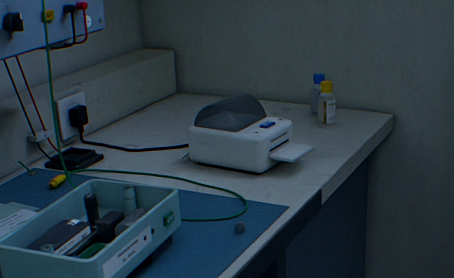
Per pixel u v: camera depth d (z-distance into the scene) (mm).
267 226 971
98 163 1210
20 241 793
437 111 1462
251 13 1503
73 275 729
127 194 898
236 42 1551
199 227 967
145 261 872
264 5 1483
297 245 1213
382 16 1404
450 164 1510
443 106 1452
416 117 1486
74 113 1266
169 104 1560
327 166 1193
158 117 1466
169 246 911
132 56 1542
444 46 1389
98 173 1165
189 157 1233
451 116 1456
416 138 1510
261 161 1129
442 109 1456
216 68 1602
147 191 908
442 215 1576
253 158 1129
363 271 1699
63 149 1284
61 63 1375
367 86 1492
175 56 1625
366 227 1664
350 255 1558
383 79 1471
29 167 1198
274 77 1560
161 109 1523
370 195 1619
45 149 1244
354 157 1259
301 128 1389
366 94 1502
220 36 1558
